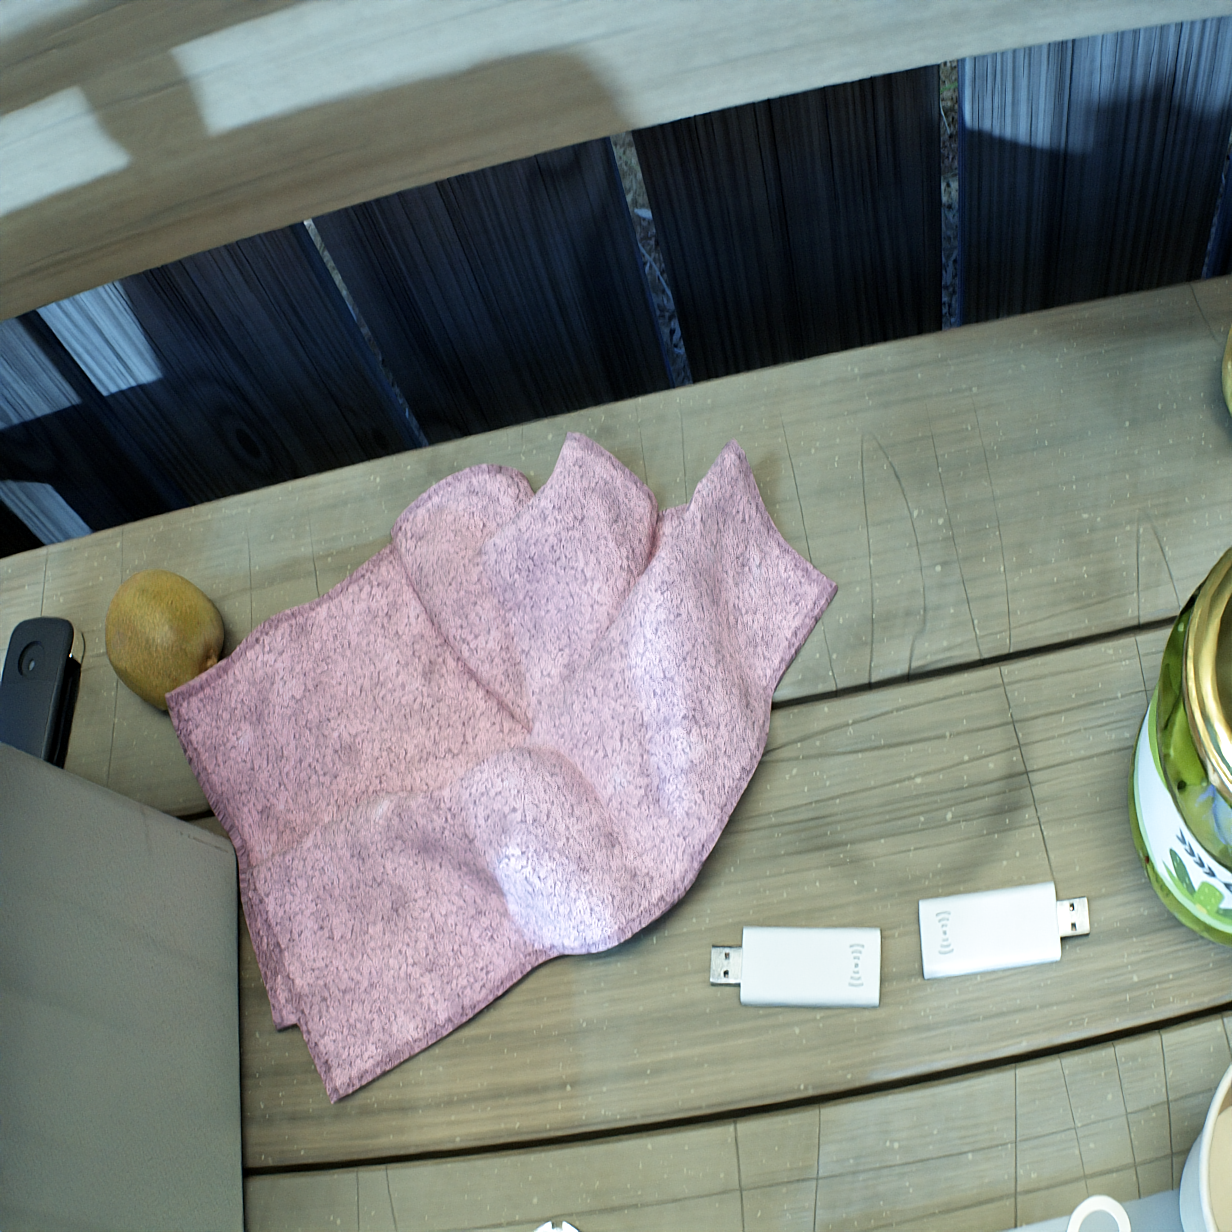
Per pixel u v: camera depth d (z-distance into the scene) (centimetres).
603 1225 50.4
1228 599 40.9
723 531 55.8
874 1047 50.6
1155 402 56.8
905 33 45.0
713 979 52.0
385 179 48.4
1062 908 50.1
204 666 59.4
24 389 69.5
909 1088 50.0
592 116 47.1
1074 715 53.2
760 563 57.0
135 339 67.6
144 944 49.1
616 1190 50.8
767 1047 51.5
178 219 48.6
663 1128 53.3
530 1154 51.9
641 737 52.8
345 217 62.6
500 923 53.2
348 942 54.7
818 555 57.7
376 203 62.2
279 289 66.1
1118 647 53.7
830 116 60.5
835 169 63.3
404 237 64.2
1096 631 54.3
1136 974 49.3
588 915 51.0
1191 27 56.8
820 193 64.6
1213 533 54.3
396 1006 53.7
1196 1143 44.0
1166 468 55.7
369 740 58.3
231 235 49.7
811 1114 50.3
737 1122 50.8
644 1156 51.0
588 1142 51.8
